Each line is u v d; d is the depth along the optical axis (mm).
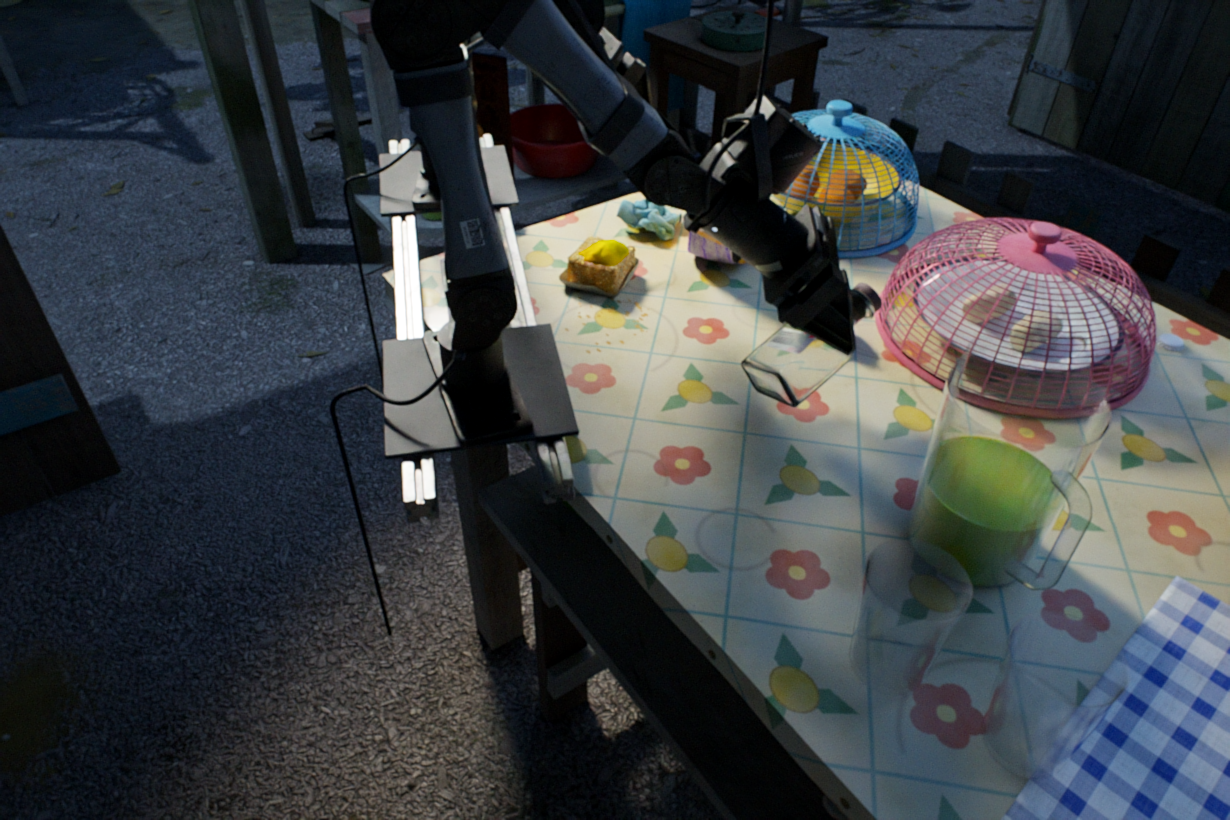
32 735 1484
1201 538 834
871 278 1171
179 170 3070
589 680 1584
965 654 733
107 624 1655
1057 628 753
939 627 753
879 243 1210
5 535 1814
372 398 2164
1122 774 655
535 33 685
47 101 3492
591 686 1575
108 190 2951
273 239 2584
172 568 1757
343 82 2291
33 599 1695
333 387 2193
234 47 2242
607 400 971
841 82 3816
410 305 1059
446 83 692
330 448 2027
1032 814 630
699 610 763
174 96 3565
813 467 898
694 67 2132
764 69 757
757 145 786
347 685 1568
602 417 950
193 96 3569
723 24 2092
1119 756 665
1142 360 964
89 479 1889
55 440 1799
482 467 1334
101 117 3397
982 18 4528
